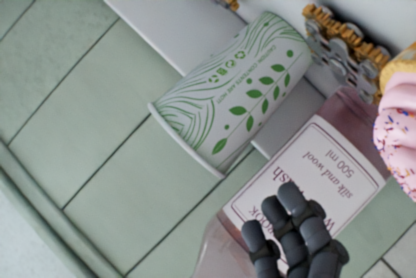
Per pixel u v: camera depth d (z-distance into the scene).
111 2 0.340
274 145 0.323
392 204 0.340
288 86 0.258
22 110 0.376
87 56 0.370
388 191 0.341
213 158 0.248
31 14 0.378
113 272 0.358
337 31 0.170
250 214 0.237
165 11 0.334
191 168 0.359
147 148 0.363
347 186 0.228
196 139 0.241
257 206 0.237
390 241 0.339
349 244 0.343
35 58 0.376
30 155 0.374
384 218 0.340
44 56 0.375
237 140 0.252
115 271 0.360
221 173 0.258
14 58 0.379
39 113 0.374
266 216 0.182
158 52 0.338
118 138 0.365
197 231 0.357
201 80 0.249
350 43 0.167
